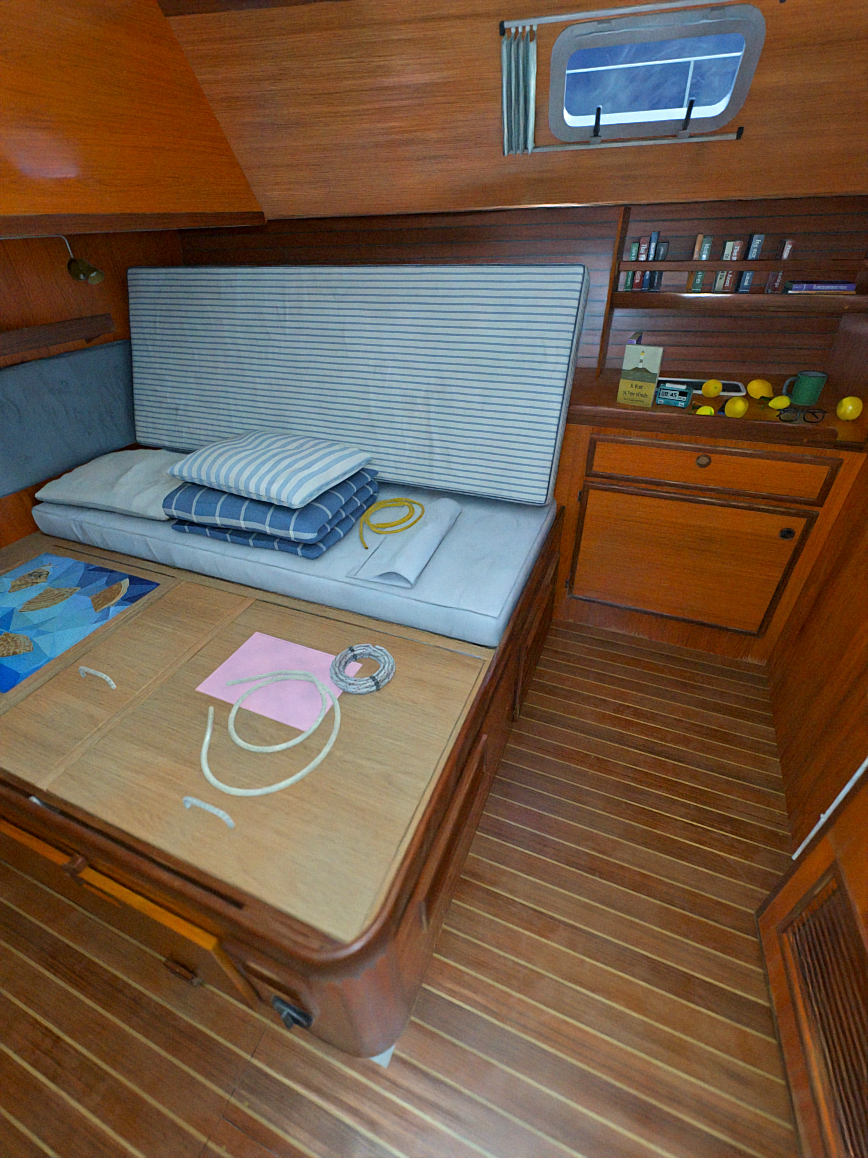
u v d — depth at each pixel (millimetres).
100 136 1168
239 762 1094
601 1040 1053
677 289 1962
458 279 1563
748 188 1414
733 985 1120
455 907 1264
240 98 1385
